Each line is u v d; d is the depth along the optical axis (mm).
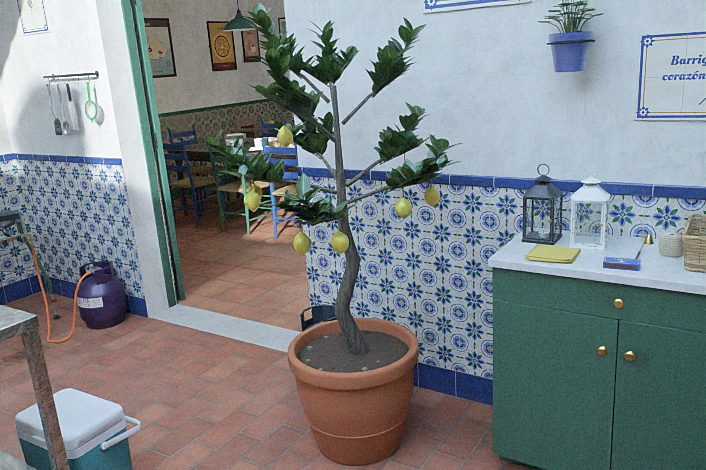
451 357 2914
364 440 2428
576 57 2128
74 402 2471
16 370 3526
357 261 2454
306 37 2893
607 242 2268
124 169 3895
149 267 4132
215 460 2600
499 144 2524
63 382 3351
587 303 2049
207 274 4935
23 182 4551
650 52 2137
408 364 2396
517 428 2321
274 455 2607
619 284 1976
